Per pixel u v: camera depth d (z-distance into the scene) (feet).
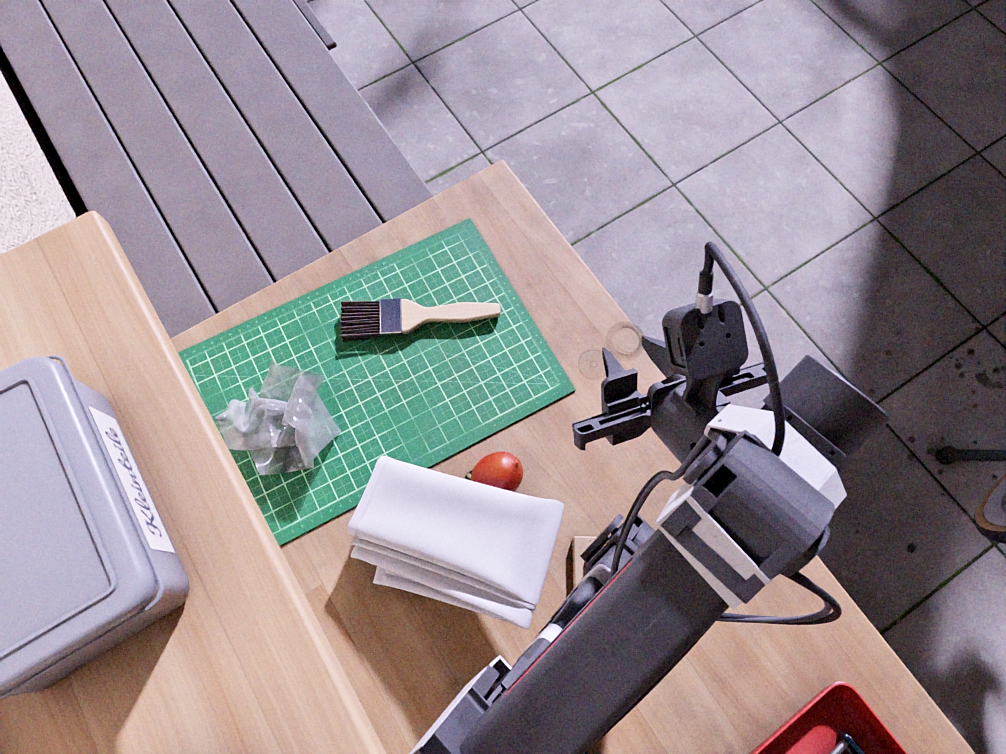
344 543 2.637
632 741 2.398
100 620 1.003
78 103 4.066
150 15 4.308
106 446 1.176
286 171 3.897
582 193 6.220
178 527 1.243
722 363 1.448
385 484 2.522
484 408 2.818
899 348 5.676
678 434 1.547
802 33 6.876
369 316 2.911
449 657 2.494
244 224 3.774
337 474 2.722
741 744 2.395
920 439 5.403
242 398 2.835
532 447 2.769
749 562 1.137
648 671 1.196
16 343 1.371
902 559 5.082
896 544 5.120
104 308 1.398
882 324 5.753
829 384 1.303
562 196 6.209
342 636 2.520
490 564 2.270
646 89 6.637
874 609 4.959
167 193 3.845
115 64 4.170
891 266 5.946
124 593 1.016
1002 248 6.005
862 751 2.334
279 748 1.118
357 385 2.854
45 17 4.301
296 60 4.182
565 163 6.336
